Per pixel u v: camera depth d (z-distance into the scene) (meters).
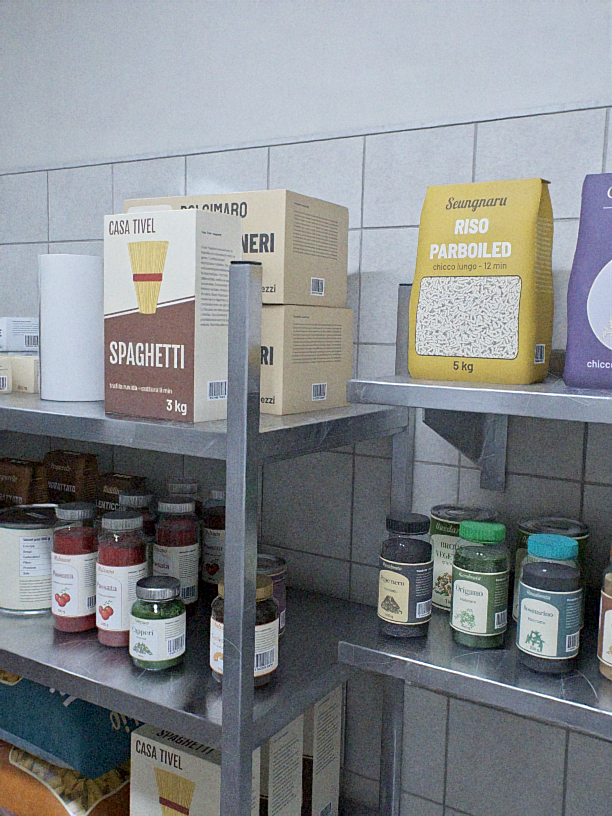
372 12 1.370
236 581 0.971
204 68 1.564
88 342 1.267
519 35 1.245
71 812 1.333
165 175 1.625
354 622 1.359
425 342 1.120
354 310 1.423
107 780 1.391
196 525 1.363
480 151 1.283
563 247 1.227
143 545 1.234
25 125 1.839
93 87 1.720
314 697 1.146
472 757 1.371
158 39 1.617
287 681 1.130
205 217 1.028
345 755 1.506
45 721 1.346
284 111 1.476
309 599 1.466
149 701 1.066
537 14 1.229
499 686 0.984
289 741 1.262
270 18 1.477
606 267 0.992
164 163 1.624
